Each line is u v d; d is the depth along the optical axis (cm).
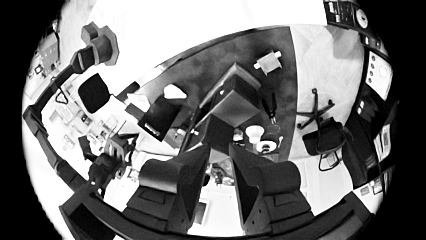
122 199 323.4
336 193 95.3
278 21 16.7
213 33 23.6
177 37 25.7
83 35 17.2
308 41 57.0
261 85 32.4
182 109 49.5
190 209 5.9
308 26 47.0
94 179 11.8
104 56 26.8
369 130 40.9
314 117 97.3
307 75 80.4
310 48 60.6
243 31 71.8
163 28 23.7
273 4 13.7
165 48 28.9
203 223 186.0
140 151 428.3
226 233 153.0
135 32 24.5
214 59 29.9
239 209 6.1
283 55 23.3
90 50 20.3
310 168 165.6
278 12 14.9
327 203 96.4
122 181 410.9
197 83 37.6
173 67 34.4
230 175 105.7
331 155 149.7
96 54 23.1
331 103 83.4
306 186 148.0
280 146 53.7
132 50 30.0
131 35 25.3
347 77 56.2
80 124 341.6
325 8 21.0
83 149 13.1
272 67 24.6
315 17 11.1
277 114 39.0
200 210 207.5
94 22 17.3
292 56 22.5
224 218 180.8
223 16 19.5
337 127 52.6
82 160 318.5
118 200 326.2
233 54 27.5
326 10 21.6
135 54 31.3
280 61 24.9
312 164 168.3
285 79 28.3
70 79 170.5
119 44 27.8
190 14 20.1
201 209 208.7
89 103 71.7
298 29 53.5
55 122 190.8
